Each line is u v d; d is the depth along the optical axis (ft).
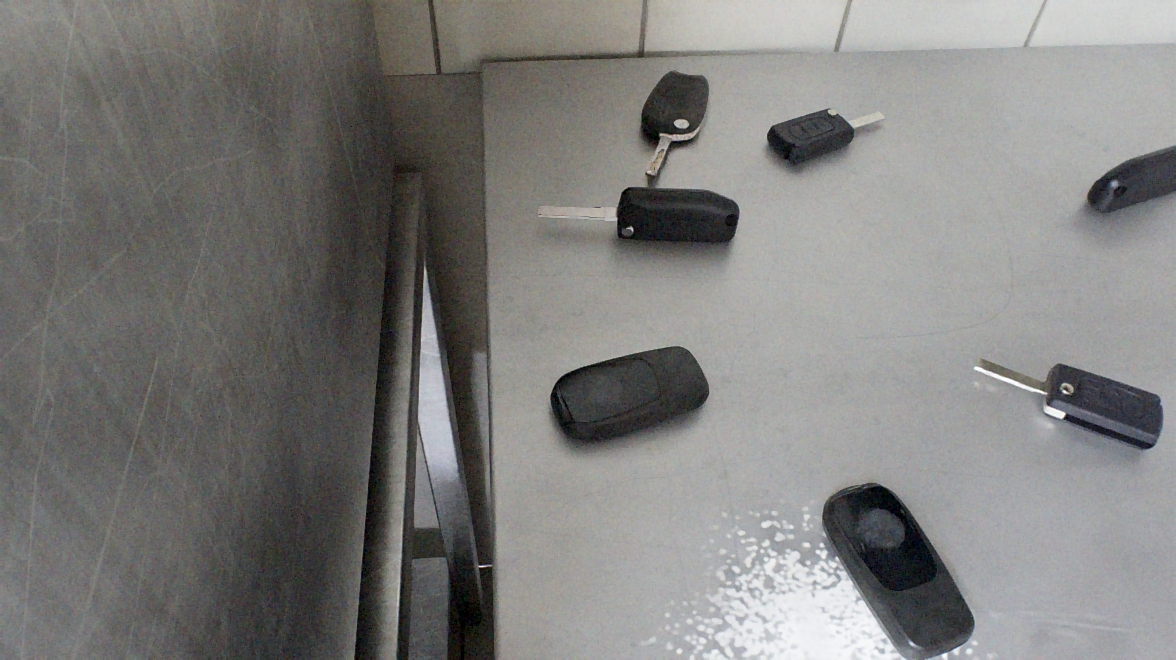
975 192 1.757
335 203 1.271
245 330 0.814
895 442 1.351
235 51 0.828
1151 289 1.584
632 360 1.387
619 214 1.601
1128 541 1.245
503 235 1.644
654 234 1.626
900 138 1.872
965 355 1.471
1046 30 2.159
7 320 0.431
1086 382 1.381
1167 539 1.249
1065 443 1.356
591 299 1.539
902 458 1.331
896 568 1.154
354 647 1.236
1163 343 1.498
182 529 0.638
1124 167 1.674
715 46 2.113
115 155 0.561
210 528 0.695
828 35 2.118
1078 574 1.210
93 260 0.524
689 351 1.408
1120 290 1.581
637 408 1.326
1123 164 1.681
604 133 1.862
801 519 1.259
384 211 1.769
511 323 1.498
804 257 1.621
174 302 0.646
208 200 0.732
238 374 0.786
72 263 0.498
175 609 0.618
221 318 0.749
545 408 1.380
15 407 0.434
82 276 0.509
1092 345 1.492
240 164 0.825
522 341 1.471
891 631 1.119
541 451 1.327
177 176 0.665
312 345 1.080
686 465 1.315
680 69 2.032
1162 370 1.458
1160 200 1.753
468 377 3.069
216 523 0.710
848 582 1.193
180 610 0.626
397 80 2.132
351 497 1.273
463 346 2.936
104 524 0.520
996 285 1.583
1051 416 1.383
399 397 1.670
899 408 1.394
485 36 2.037
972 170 1.804
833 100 1.961
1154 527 1.261
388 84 2.138
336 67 1.333
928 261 1.621
